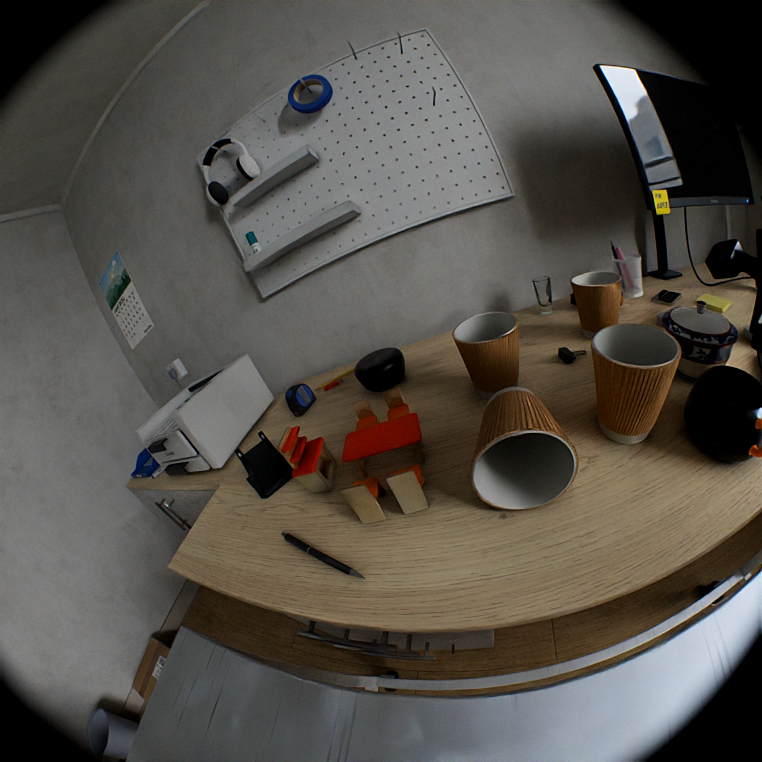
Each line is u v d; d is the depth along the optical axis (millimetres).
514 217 519
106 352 949
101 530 702
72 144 368
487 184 474
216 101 424
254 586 252
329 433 502
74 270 763
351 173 521
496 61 280
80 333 811
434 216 545
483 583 173
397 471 295
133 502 909
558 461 207
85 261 782
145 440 662
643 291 400
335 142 479
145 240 704
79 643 329
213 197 529
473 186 486
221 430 646
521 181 463
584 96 256
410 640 320
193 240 691
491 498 226
